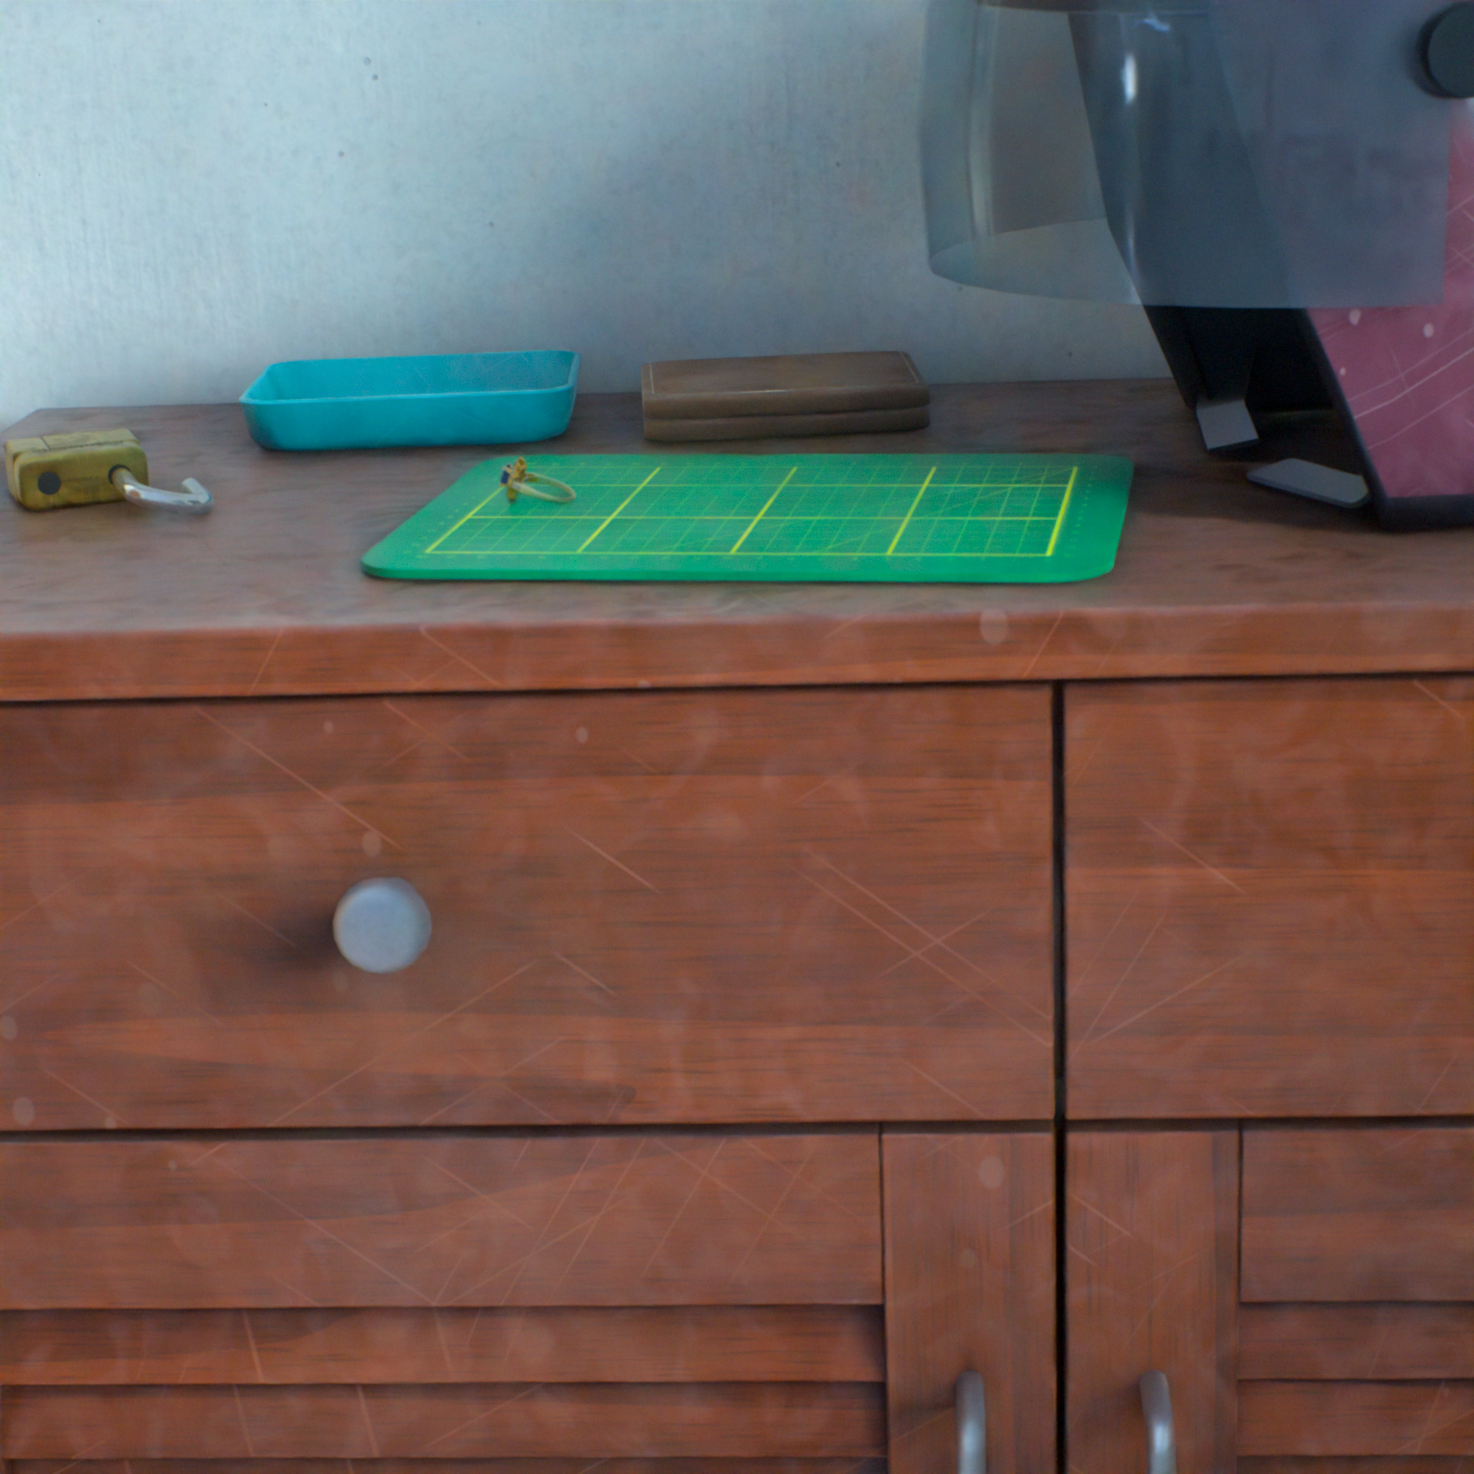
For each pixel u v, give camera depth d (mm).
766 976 890
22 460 1020
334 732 874
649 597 874
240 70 1192
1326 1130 895
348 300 1218
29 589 914
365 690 862
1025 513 945
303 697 874
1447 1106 889
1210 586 860
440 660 857
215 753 878
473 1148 913
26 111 1202
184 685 864
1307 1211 903
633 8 1175
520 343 1219
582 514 969
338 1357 944
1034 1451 934
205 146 1202
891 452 1067
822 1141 906
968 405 1150
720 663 852
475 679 858
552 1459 957
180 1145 919
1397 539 908
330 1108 912
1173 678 857
